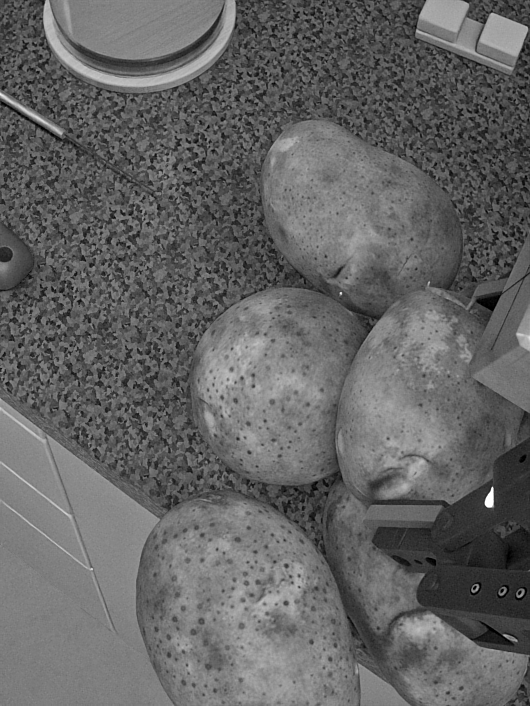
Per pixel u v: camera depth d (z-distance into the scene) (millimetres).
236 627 361
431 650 371
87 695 1383
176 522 383
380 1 695
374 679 697
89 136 651
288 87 666
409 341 355
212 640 361
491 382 231
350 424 357
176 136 651
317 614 368
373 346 363
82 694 1383
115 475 575
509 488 297
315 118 657
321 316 397
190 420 579
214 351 399
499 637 299
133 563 902
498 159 646
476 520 306
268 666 358
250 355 389
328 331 393
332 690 362
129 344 597
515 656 376
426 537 329
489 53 662
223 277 613
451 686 373
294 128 439
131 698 1382
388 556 380
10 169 642
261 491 563
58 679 1391
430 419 345
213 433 398
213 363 397
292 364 385
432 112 659
